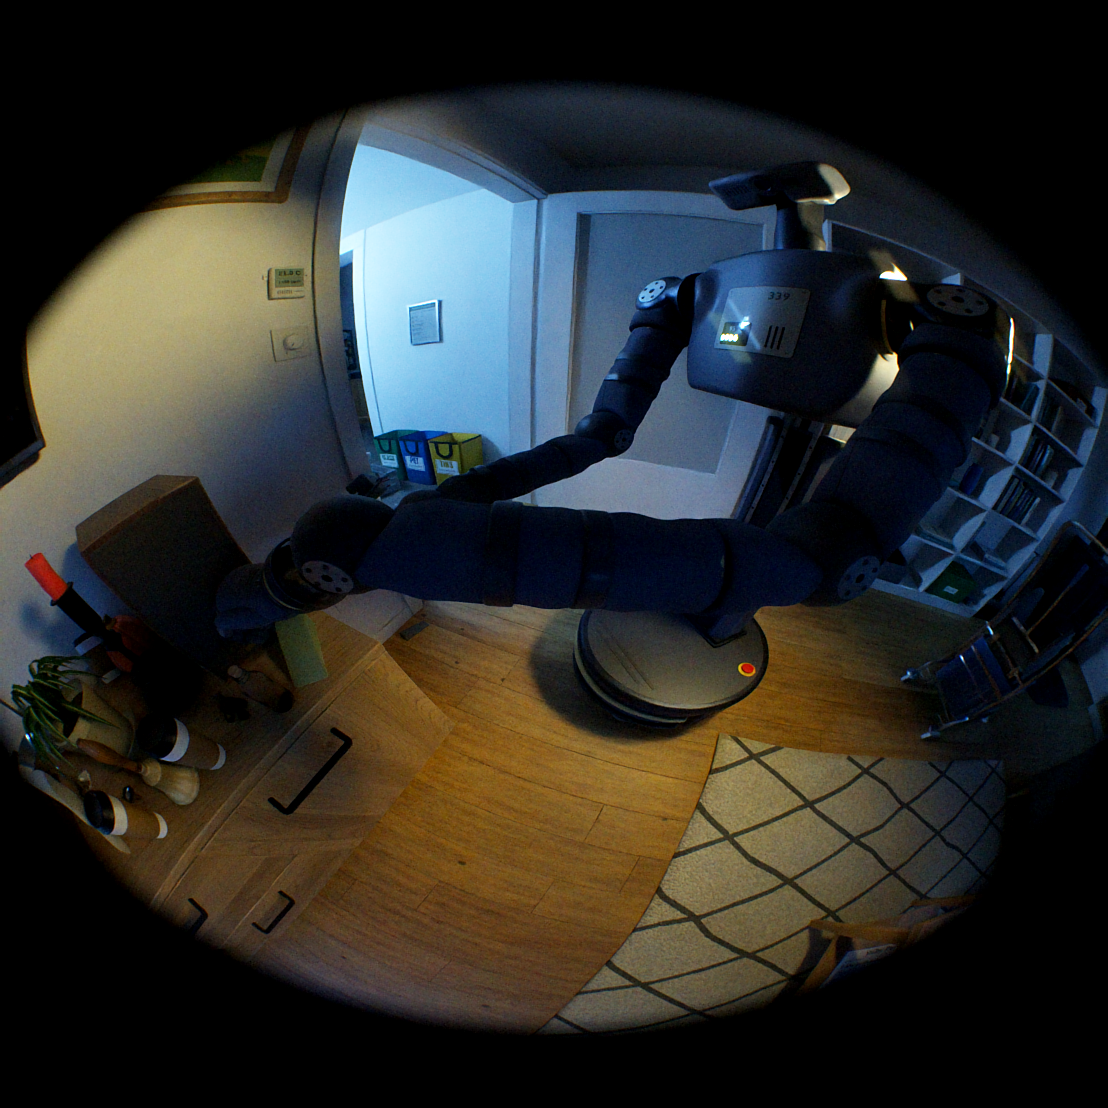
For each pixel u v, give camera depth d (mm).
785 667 994
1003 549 908
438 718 618
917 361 125
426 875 415
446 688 928
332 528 147
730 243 625
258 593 189
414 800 607
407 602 1120
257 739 244
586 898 386
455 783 668
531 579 161
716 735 797
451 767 708
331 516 149
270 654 352
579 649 817
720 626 773
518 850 512
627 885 416
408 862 441
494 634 1125
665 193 486
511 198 606
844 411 259
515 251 883
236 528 501
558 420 1470
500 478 422
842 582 166
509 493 439
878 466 155
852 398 235
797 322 224
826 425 394
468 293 1313
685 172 420
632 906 355
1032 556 813
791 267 182
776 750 719
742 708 870
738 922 246
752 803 585
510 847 518
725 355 326
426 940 218
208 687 282
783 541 177
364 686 383
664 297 359
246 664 330
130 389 186
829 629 1136
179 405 290
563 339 1163
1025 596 378
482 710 873
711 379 365
